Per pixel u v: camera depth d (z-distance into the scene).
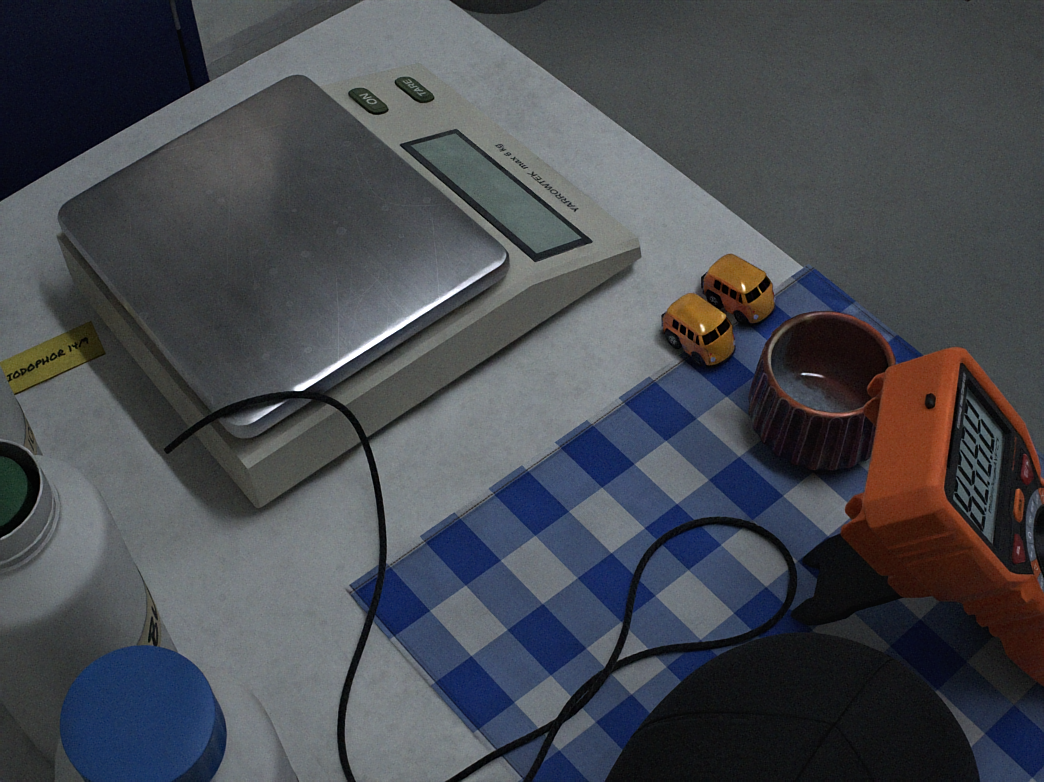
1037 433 1.900
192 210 0.858
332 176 0.870
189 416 0.826
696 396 0.853
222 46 2.450
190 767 0.505
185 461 0.839
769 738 0.547
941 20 2.437
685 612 0.767
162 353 0.820
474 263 0.822
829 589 0.750
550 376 0.867
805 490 0.811
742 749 0.549
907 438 0.638
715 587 0.776
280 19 2.488
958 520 0.615
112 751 0.508
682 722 0.578
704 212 0.945
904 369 0.668
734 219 0.940
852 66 2.363
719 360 0.857
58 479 0.616
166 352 0.796
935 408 0.637
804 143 2.251
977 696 0.728
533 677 0.747
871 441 0.796
